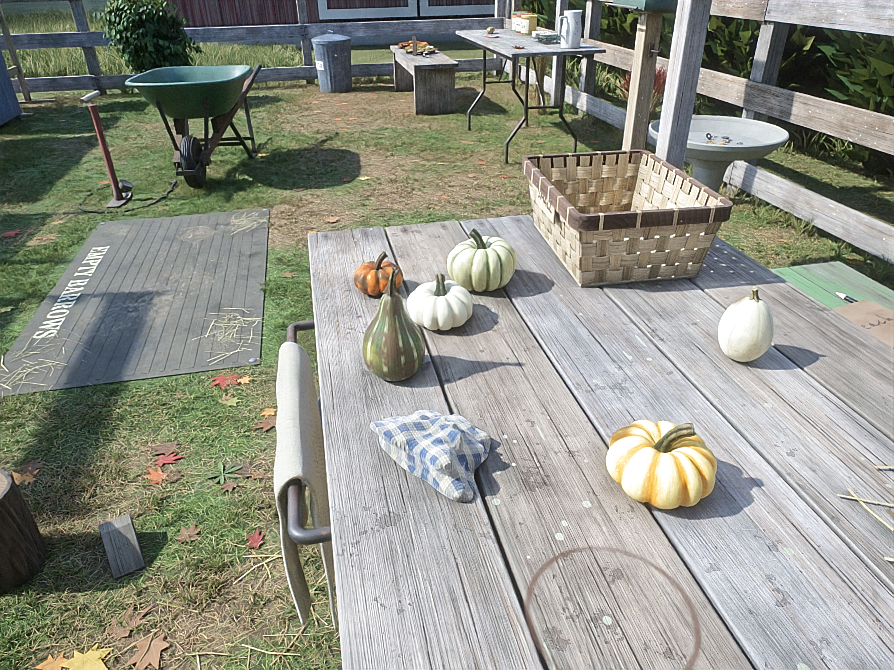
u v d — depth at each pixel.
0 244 3.287
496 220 1.188
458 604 0.483
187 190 4.008
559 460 0.620
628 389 0.719
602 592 0.491
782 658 0.443
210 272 2.948
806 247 3.109
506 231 1.139
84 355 2.338
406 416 0.642
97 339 2.439
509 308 0.889
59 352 2.361
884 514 0.555
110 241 3.298
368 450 0.636
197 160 3.904
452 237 1.119
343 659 0.447
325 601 1.431
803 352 0.781
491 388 0.725
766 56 3.383
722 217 0.891
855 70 3.898
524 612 0.492
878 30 2.686
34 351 2.370
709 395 0.708
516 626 0.467
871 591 0.488
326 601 1.431
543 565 0.512
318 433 0.986
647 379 0.736
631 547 0.527
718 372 0.746
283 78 7.242
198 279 2.885
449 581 0.501
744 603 0.480
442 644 0.455
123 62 8.393
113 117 5.932
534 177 1.045
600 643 0.454
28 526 1.484
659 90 3.814
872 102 3.771
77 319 2.576
